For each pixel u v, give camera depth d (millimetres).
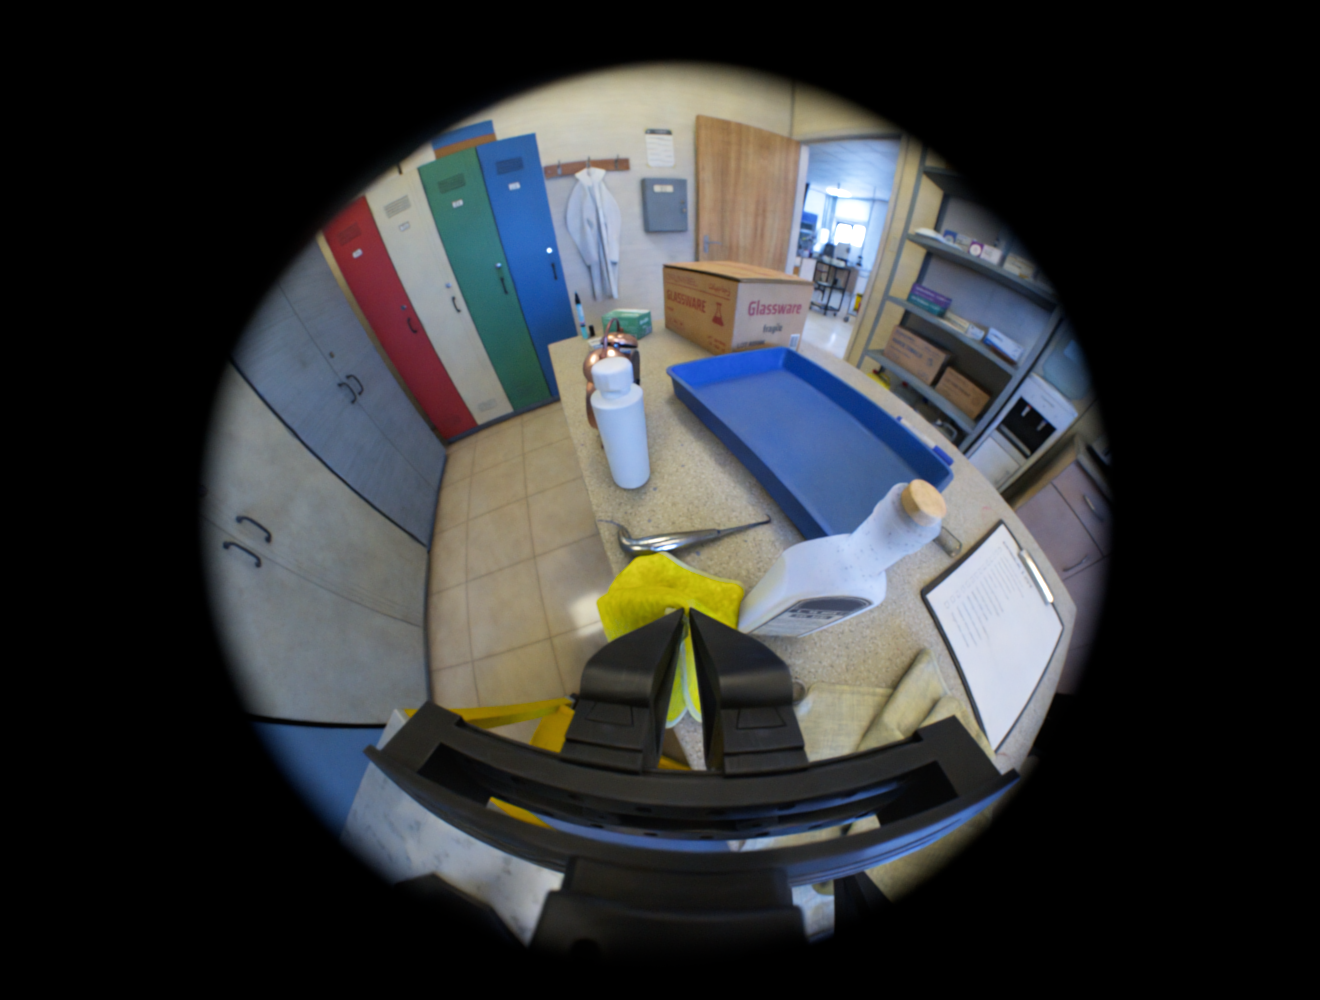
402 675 695
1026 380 495
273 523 351
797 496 240
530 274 1151
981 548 226
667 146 896
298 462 470
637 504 308
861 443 347
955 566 221
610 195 1137
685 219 1365
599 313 1884
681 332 595
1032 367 525
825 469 319
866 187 2914
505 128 530
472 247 883
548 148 739
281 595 333
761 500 301
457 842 126
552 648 951
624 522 295
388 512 941
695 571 255
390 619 761
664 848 357
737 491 310
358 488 770
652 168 1027
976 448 876
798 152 899
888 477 306
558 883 114
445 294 1011
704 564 261
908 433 297
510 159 578
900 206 686
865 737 144
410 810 136
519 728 767
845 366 512
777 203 1302
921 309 892
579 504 1348
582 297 1724
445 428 1660
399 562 931
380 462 942
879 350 1335
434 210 624
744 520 287
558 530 1266
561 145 746
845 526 268
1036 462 649
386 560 850
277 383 356
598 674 62
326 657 416
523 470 1528
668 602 141
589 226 1255
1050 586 166
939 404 987
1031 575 181
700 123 725
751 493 307
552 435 1699
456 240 811
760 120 724
